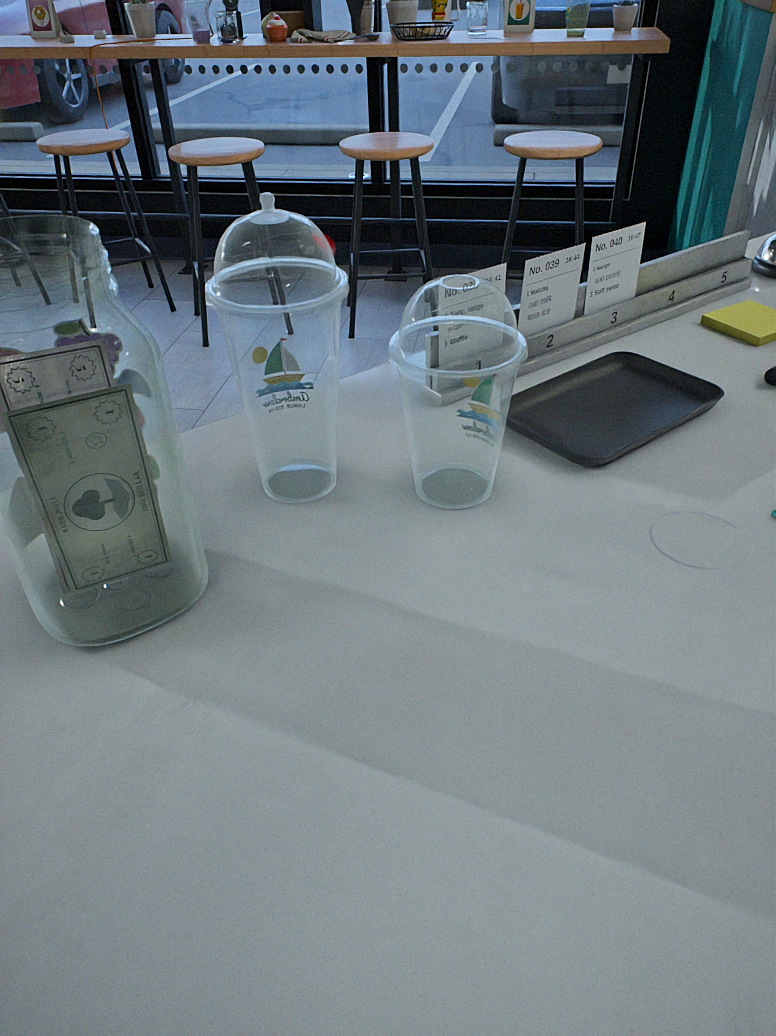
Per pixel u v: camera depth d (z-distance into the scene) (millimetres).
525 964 333
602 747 420
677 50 2963
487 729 432
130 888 364
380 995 325
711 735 425
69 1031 318
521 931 344
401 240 3409
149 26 3036
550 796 397
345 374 2721
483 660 473
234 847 379
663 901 353
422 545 564
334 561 552
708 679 457
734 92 2440
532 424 694
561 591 521
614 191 3133
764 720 432
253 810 395
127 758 423
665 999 321
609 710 440
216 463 661
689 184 3011
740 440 669
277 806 397
